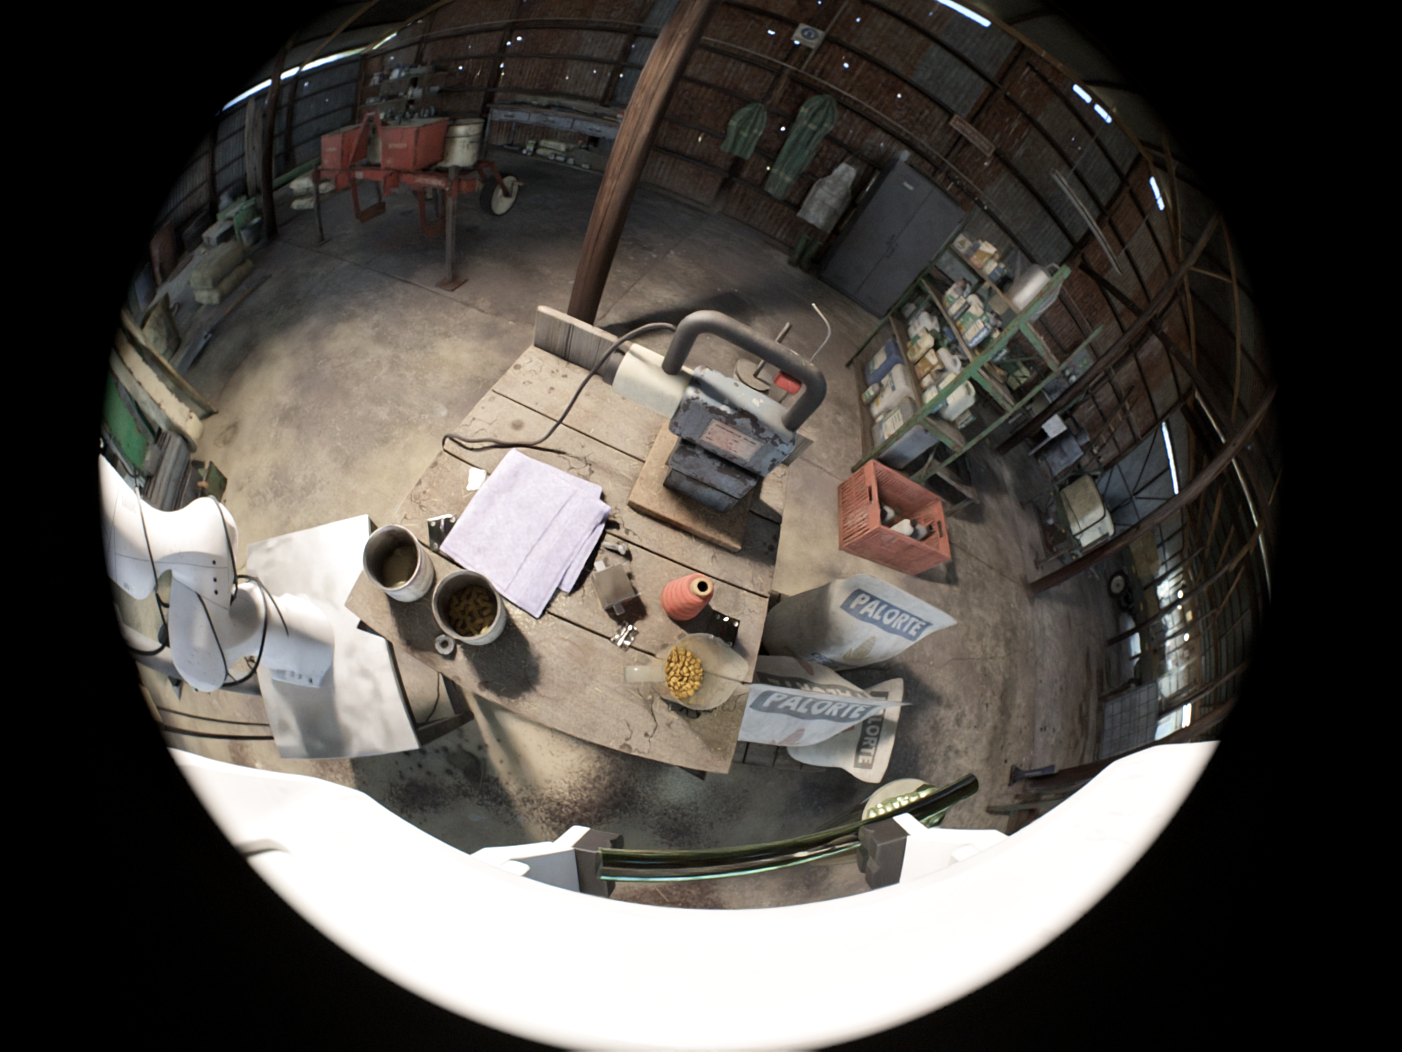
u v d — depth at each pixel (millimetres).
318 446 1029
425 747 731
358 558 512
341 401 1165
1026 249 2712
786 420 481
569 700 405
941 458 2109
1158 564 3065
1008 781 1260
